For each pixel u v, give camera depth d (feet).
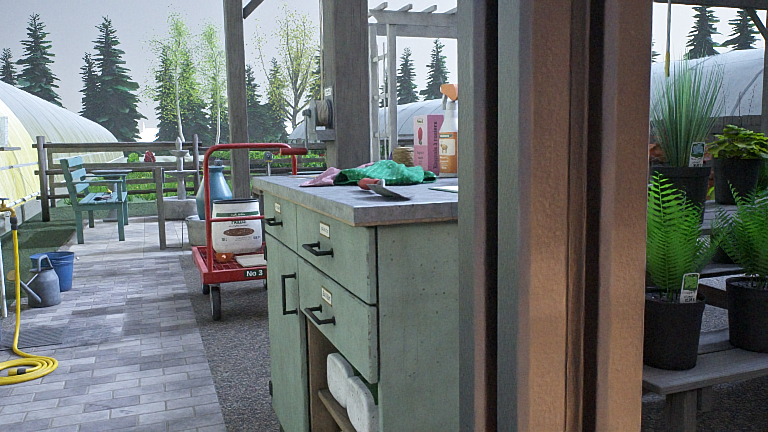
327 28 7.756
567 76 0.259
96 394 8.501
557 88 0.258
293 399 6.068
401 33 21.368
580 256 0.288
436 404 3.976
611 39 0.266
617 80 0.267
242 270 11.641
